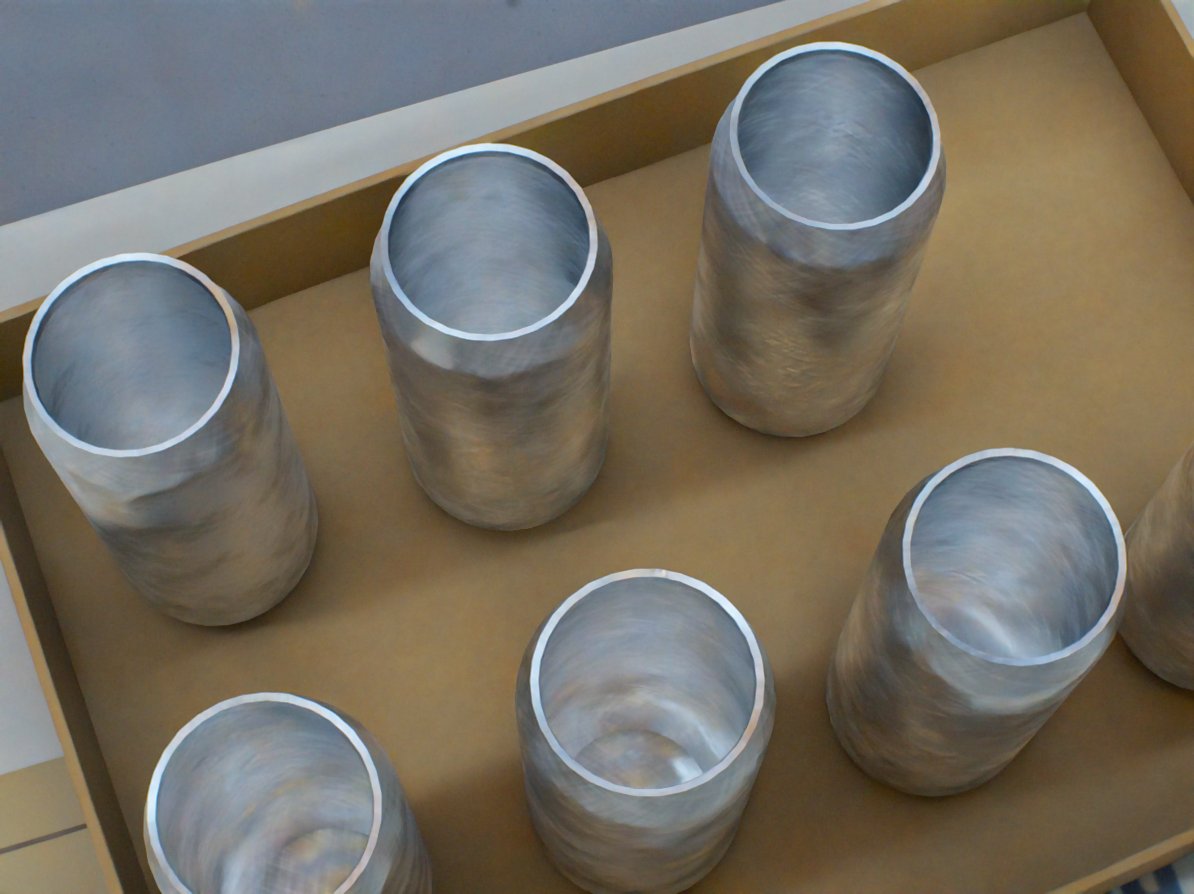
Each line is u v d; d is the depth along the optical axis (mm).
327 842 673
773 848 677
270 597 682
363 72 1292
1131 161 762
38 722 693
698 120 743
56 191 1264
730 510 716
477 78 1291
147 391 666
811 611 704
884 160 653
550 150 720
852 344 644
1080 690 695
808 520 715
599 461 696
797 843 678
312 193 759
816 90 631
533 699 533
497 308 698
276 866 672
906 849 677
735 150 586
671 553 711
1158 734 690
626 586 572
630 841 559
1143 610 661
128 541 612
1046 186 758
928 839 678
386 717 691
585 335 584
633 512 715
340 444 723
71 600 703
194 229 754
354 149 765
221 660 697
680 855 589
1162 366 735
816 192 691
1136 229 752
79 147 1274
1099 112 768
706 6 1309
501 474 649
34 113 1282
